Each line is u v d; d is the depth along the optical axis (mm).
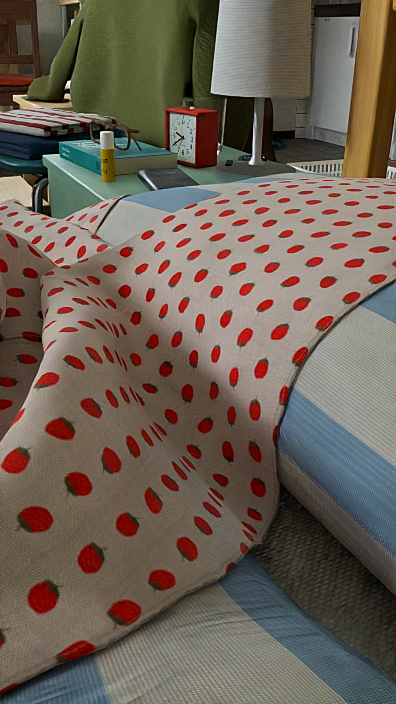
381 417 269
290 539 332
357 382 286
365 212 423
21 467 216
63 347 278
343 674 169
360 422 275
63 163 1017
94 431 245
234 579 235
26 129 1199
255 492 340
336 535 298
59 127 1203
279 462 325
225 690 160
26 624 183
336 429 284
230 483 346
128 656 180
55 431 231
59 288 379
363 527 270
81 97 1569
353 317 316
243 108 1276
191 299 395
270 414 320
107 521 224
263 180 583
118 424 265
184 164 1014
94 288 428
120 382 304
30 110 1395
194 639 189
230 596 222
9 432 233
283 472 324
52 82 1658
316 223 413
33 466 218
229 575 237
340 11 4084
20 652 175
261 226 427
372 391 279
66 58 1615
